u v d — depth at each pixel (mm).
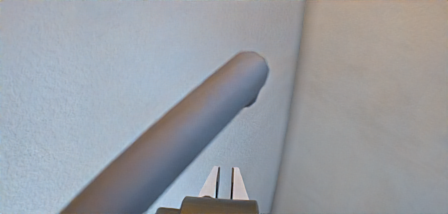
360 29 764
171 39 525
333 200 1138
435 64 655
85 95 440
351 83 860
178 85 589
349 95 884
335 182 1087
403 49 703
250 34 698
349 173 1021
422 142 772
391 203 943
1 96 335
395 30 696
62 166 455
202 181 819
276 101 960
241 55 51
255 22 693
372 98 833
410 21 656
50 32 357
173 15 505
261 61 51
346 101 901
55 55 376
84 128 462
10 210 399
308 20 861
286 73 930
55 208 473
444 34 604
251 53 51
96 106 464
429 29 628
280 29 792
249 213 144
